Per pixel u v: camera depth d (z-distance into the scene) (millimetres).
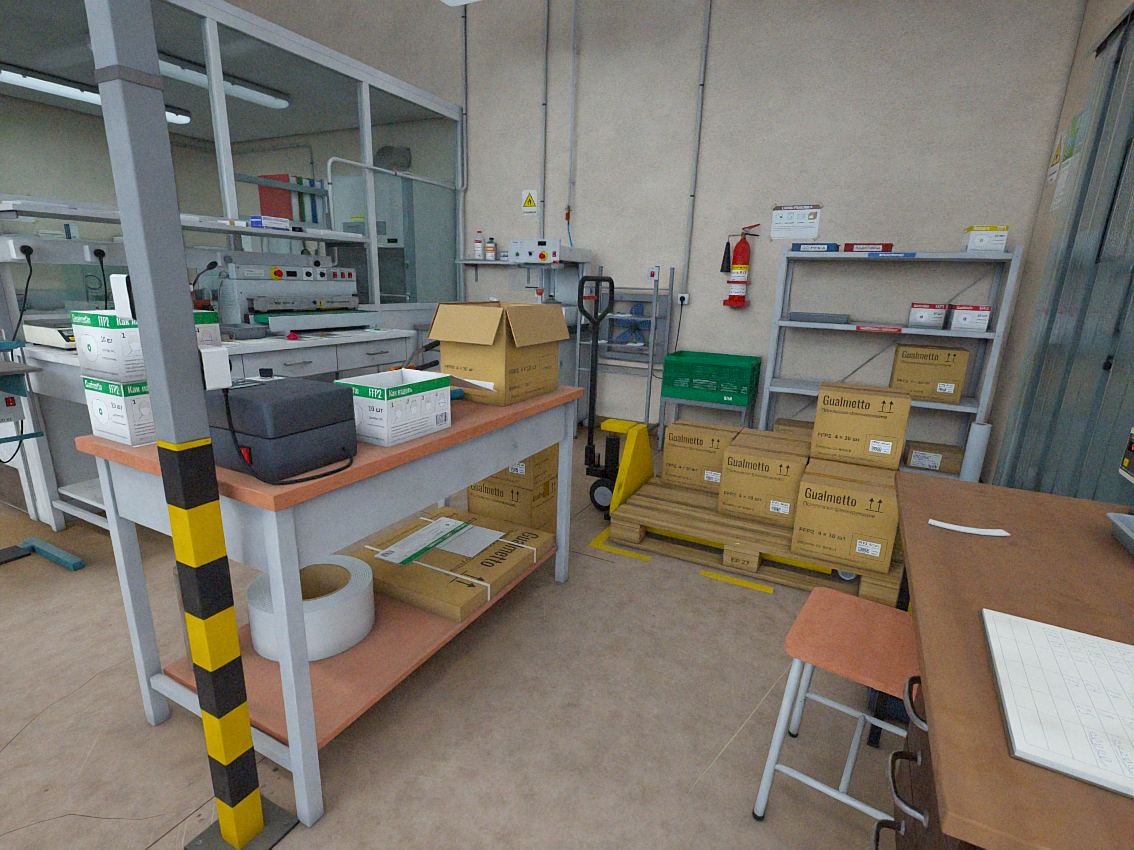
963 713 616
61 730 1502
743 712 1642
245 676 1491
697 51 3850
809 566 2410
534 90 4436
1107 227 2423
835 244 3392
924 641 741
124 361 1237
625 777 1414
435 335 1775
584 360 4569
